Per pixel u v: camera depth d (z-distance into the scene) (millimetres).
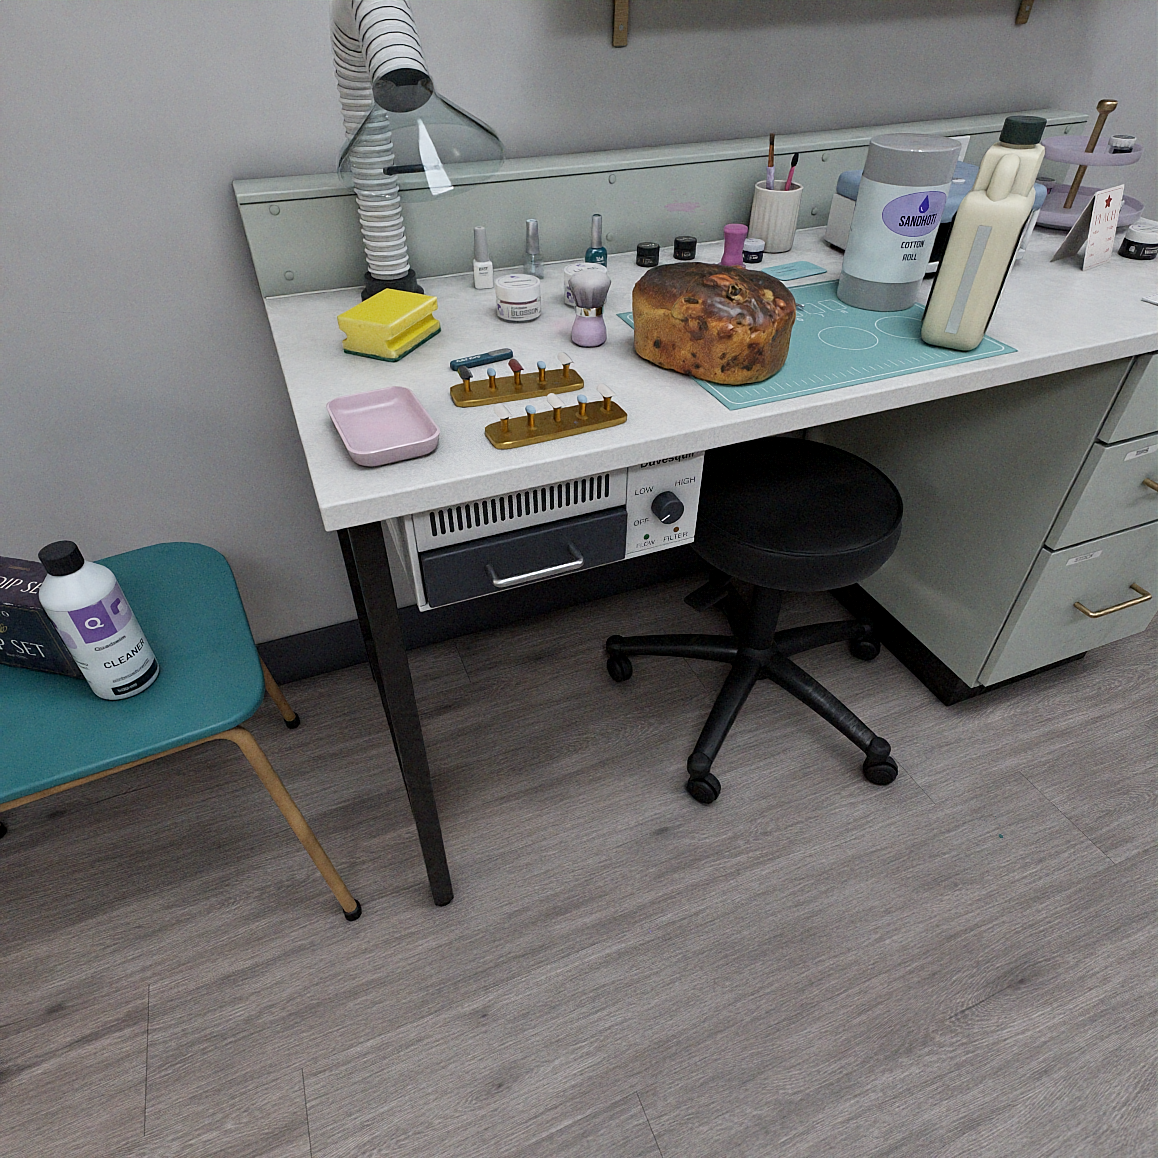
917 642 1503
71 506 1162
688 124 1173
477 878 1201
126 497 1185
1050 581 1211
